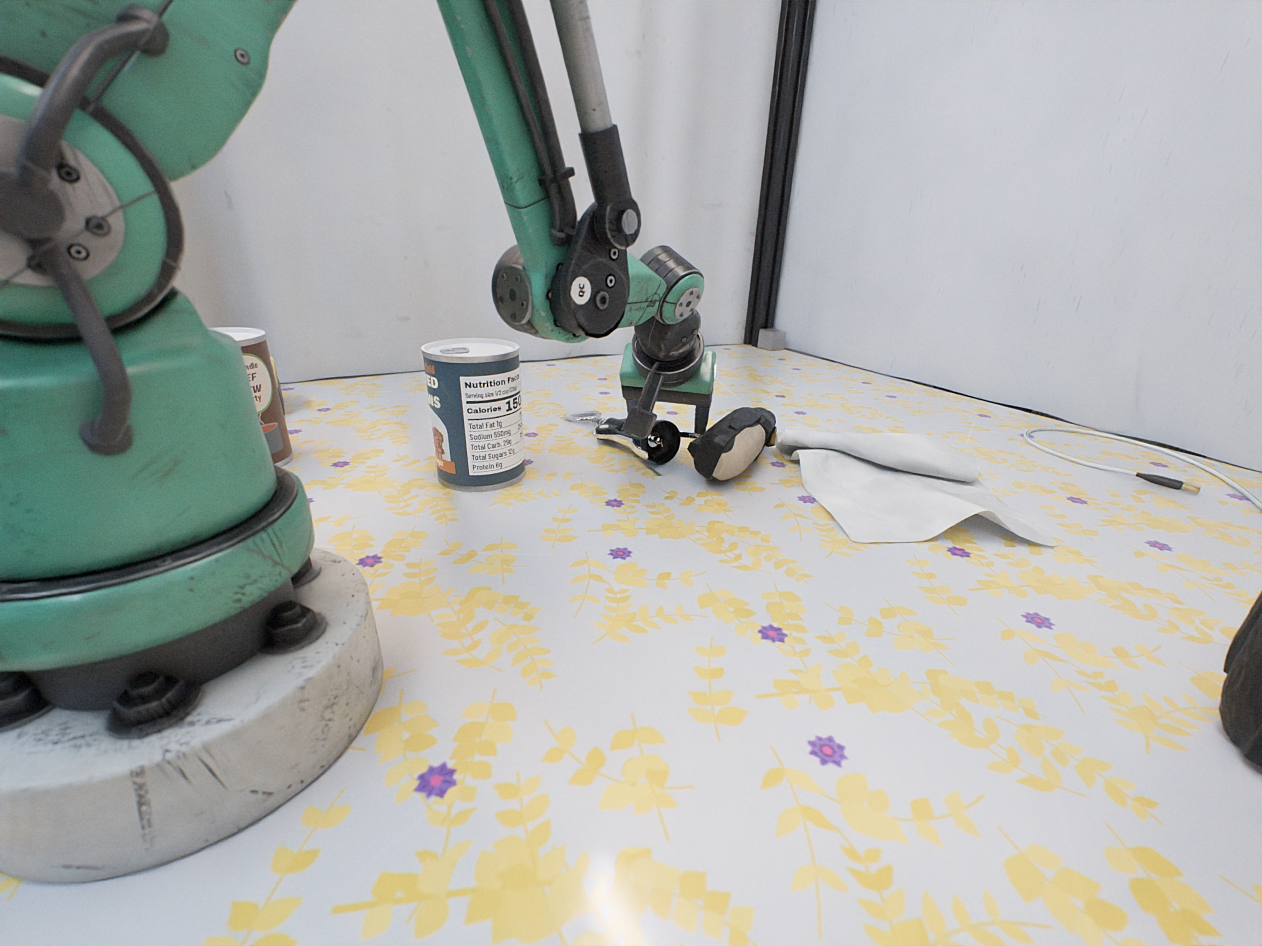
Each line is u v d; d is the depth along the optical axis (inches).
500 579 13.78
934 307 33.08
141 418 6.52
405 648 11.44
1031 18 26.54
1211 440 23.82
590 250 10.87
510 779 8.82
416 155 28.96
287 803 8.33
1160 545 16.59
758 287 41.96
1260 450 22.46
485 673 10.88
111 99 6.20
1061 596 13.99
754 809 8.51
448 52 28.24
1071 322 27.59
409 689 10.44
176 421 6.84
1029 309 28.76
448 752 9.23
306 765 8.44
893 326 35.15
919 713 10.36
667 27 33.12
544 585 13.62
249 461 7.95
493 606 12.80
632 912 7.16
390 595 13.03
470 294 33.21
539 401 27.90
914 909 7.32
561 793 8.63
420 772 8.88
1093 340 26.72
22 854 6.93
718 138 37.62
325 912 7.04
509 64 9.27
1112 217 25.49
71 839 6.88
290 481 9.21
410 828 8.05
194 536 7.27
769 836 8.13
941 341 33.13
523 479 19.26
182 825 7.36
